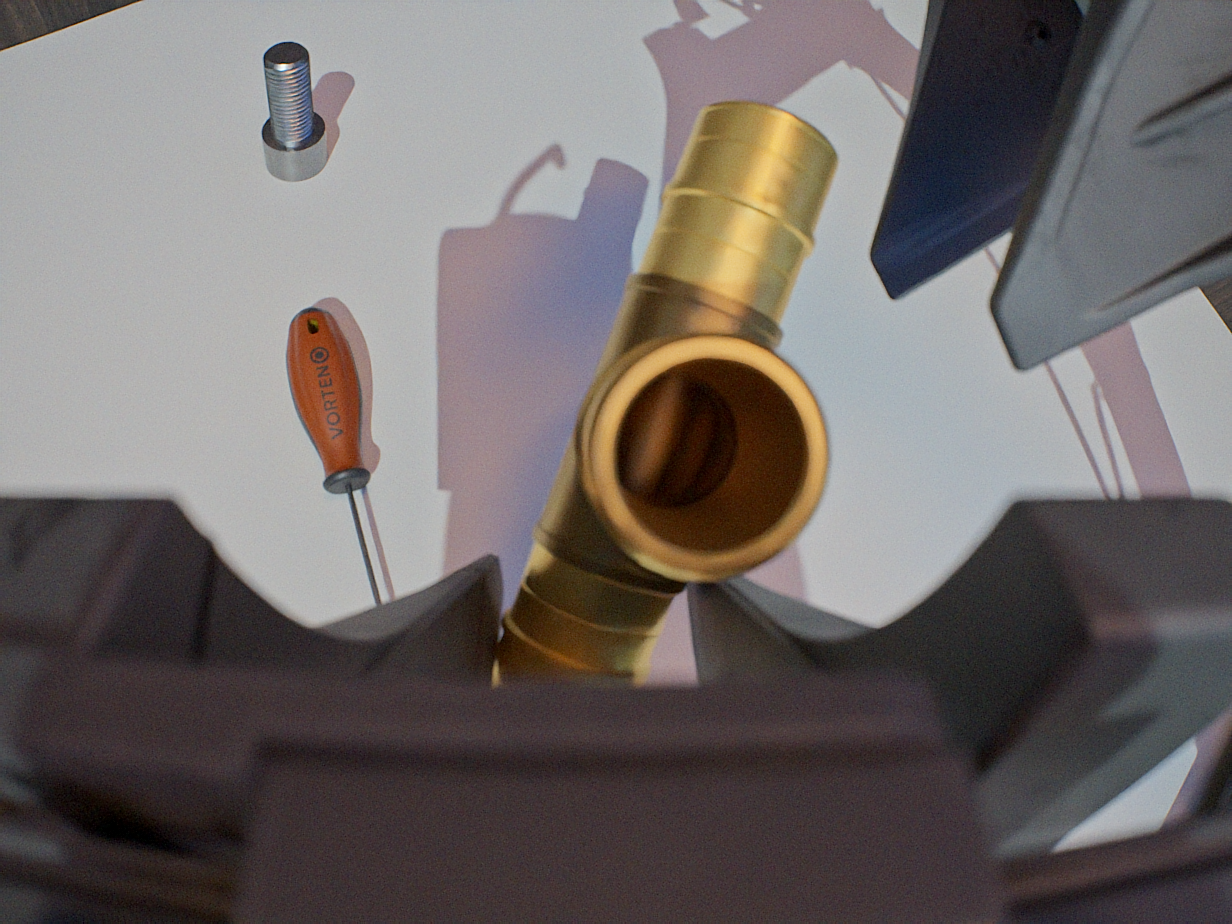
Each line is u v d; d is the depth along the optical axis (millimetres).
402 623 88
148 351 269
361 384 288
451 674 104
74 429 250
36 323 258
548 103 368
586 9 407
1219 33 73
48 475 241
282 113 278
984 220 139
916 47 497
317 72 339
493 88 363
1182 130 79
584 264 336
